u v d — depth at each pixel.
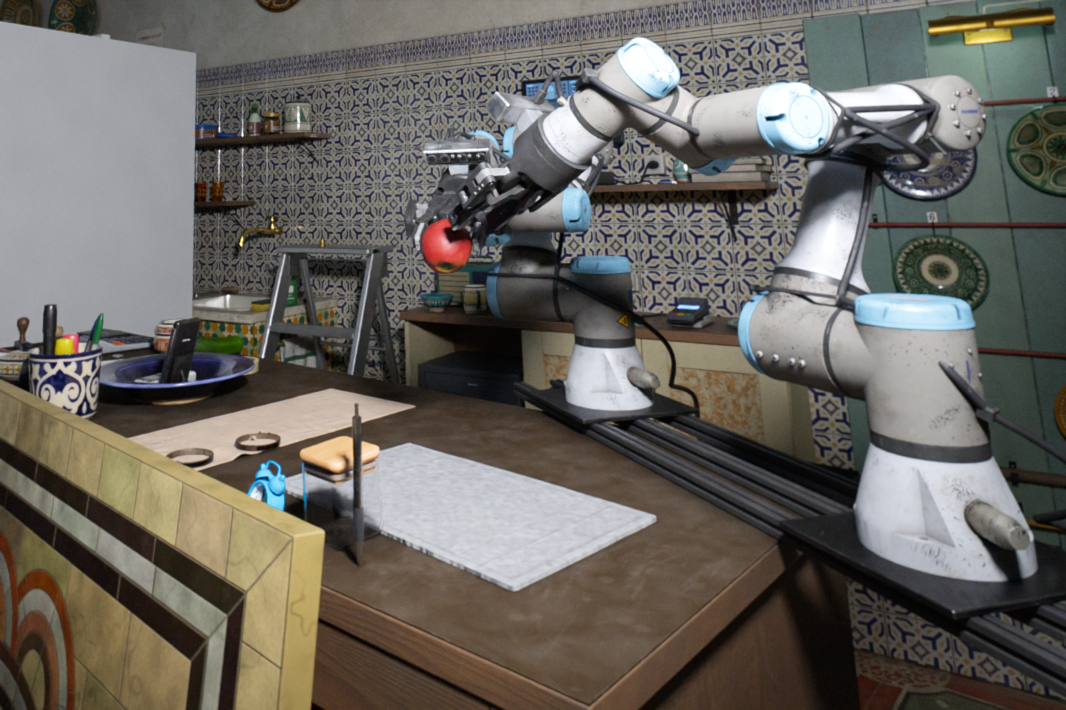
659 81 0.810
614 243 2.893
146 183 3.035
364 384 1.504
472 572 0.747
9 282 2.572
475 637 0.641
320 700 0.723
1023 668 0.576
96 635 0.791
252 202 3.833
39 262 2.660
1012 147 2.243
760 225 2.641
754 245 2.643
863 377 0.750
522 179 0.919
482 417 1.266
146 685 0.712
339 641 0.716
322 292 3.564
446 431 1.196
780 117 0.730
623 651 0.617
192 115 3.251
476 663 0.617
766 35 2.705
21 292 2.600
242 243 3.519
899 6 2.506
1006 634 0.590
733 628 0.744
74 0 4.767
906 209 2.412
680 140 0.840
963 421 0.695
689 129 0.805
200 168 4.074
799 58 2.641
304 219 3.672
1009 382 2.231
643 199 2.857
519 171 0.905
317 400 1.387
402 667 0.666
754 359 0.873
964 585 0.651
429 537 0.817
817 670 0.861
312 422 1.255
